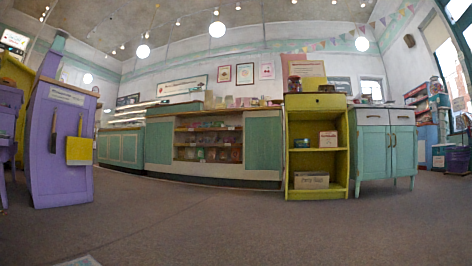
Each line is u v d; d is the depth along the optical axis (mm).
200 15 3813
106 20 3173
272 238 711
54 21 2133
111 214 776
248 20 4079
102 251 411
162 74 5378
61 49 609
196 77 4954
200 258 531
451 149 1033
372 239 529
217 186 1969
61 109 685
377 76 3556
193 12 3668
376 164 1155
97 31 3478
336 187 1332
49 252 227
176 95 5096
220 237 723
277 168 1847
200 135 2283
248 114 1985
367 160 1184
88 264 298
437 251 220
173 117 2257
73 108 780
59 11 1930
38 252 181
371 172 1161
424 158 1784
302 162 1702
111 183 1543
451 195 556
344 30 3807
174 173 2178
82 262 290
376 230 596
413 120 1063
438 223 377
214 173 2019
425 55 1742
